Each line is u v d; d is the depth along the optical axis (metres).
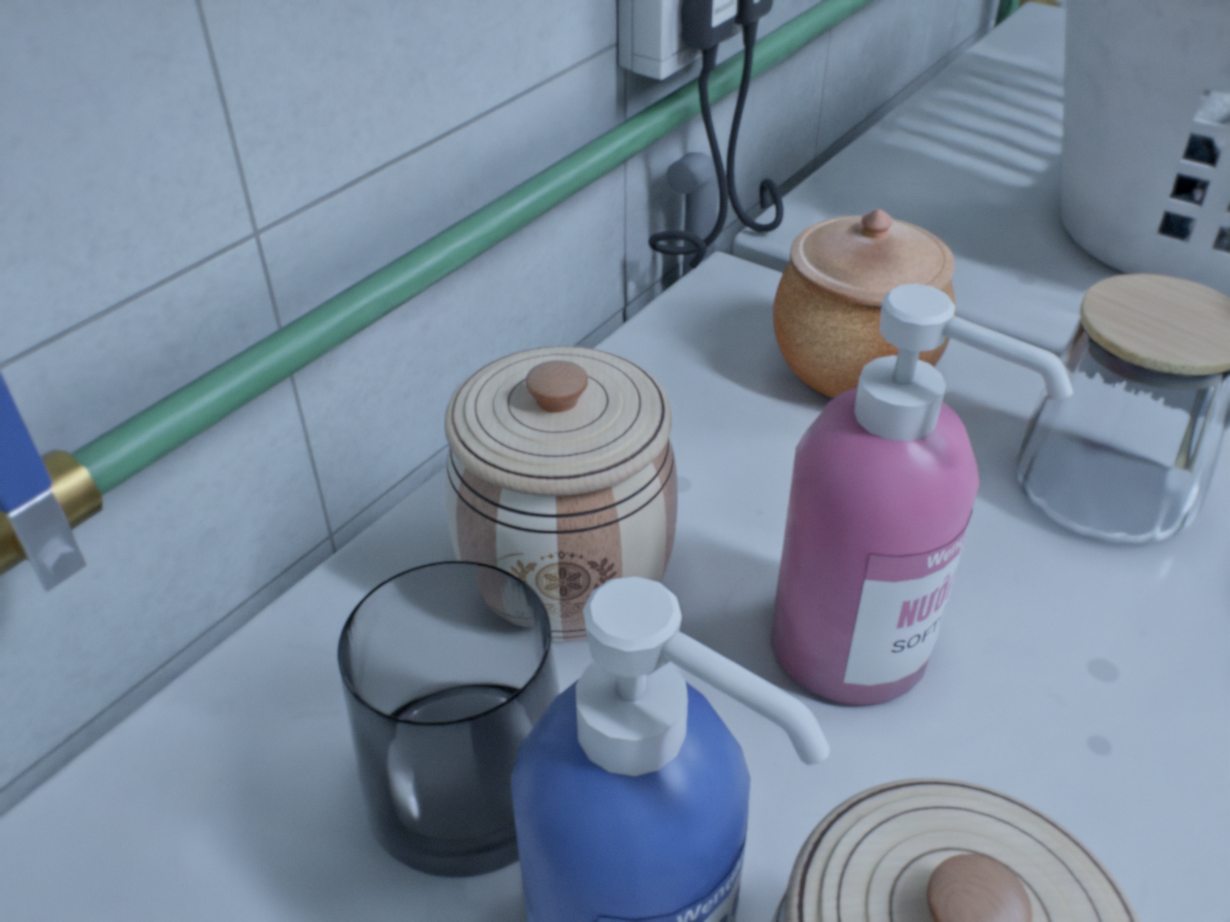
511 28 0.618
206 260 0.509
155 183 0.473
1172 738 0.492
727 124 0.863
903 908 0.317
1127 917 0.319
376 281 0.570
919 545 0.434
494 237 0.623
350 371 0.617
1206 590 0.557
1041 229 0.826
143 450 0.481
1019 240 0.814
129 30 0.438
